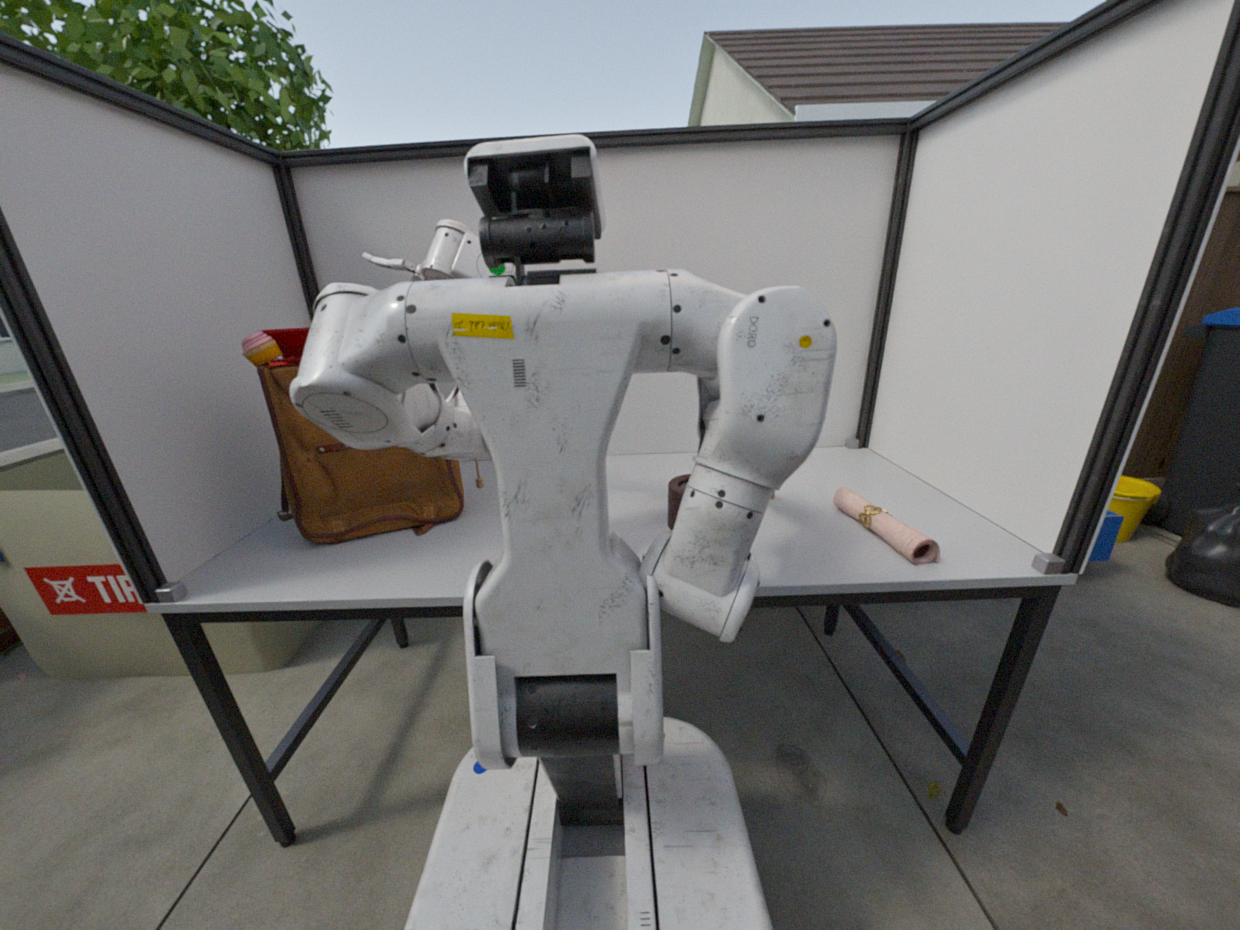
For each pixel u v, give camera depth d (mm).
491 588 488
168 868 1018
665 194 1177
